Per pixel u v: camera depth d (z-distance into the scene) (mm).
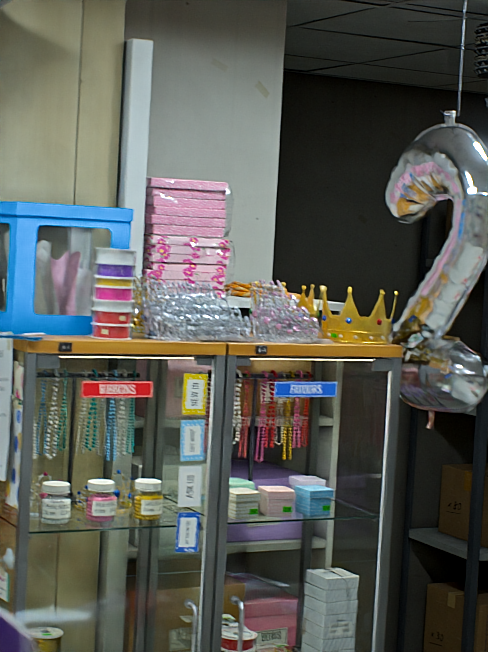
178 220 3257
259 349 2925
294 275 5614
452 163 3001
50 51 3096
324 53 4986
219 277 3309
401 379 3149
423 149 3094
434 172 3060
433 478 5992
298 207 5597
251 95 3778
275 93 3809
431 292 3067
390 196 3200
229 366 2905
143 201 3194
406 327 3145
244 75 3764
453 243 2997
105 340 2795
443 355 3033
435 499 6005
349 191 5696
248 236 3807
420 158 3097
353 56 5024
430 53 4832
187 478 2890
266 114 3802
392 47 4752
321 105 5607
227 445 2918
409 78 5579
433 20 4139
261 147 3804
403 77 5557
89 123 3151
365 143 5711
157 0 3637
